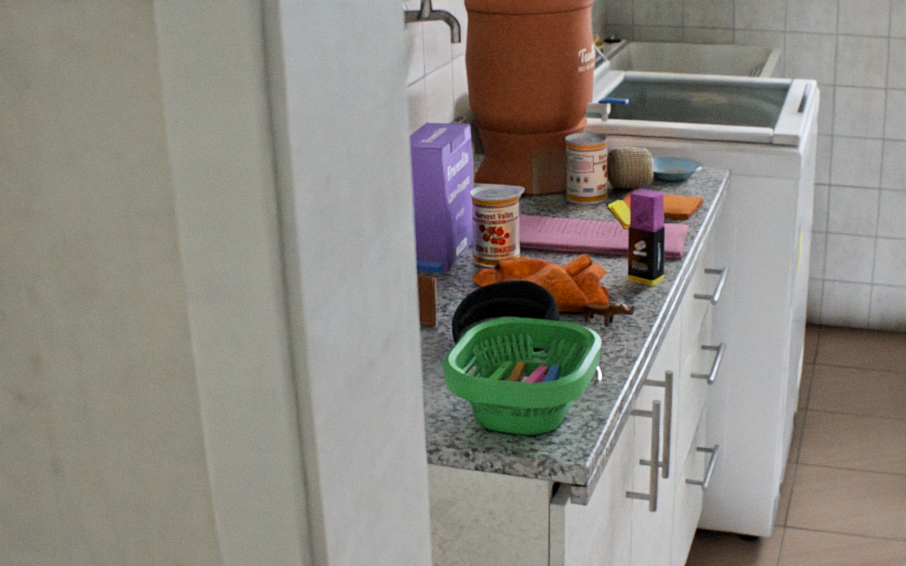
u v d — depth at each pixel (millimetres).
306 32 583
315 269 618
